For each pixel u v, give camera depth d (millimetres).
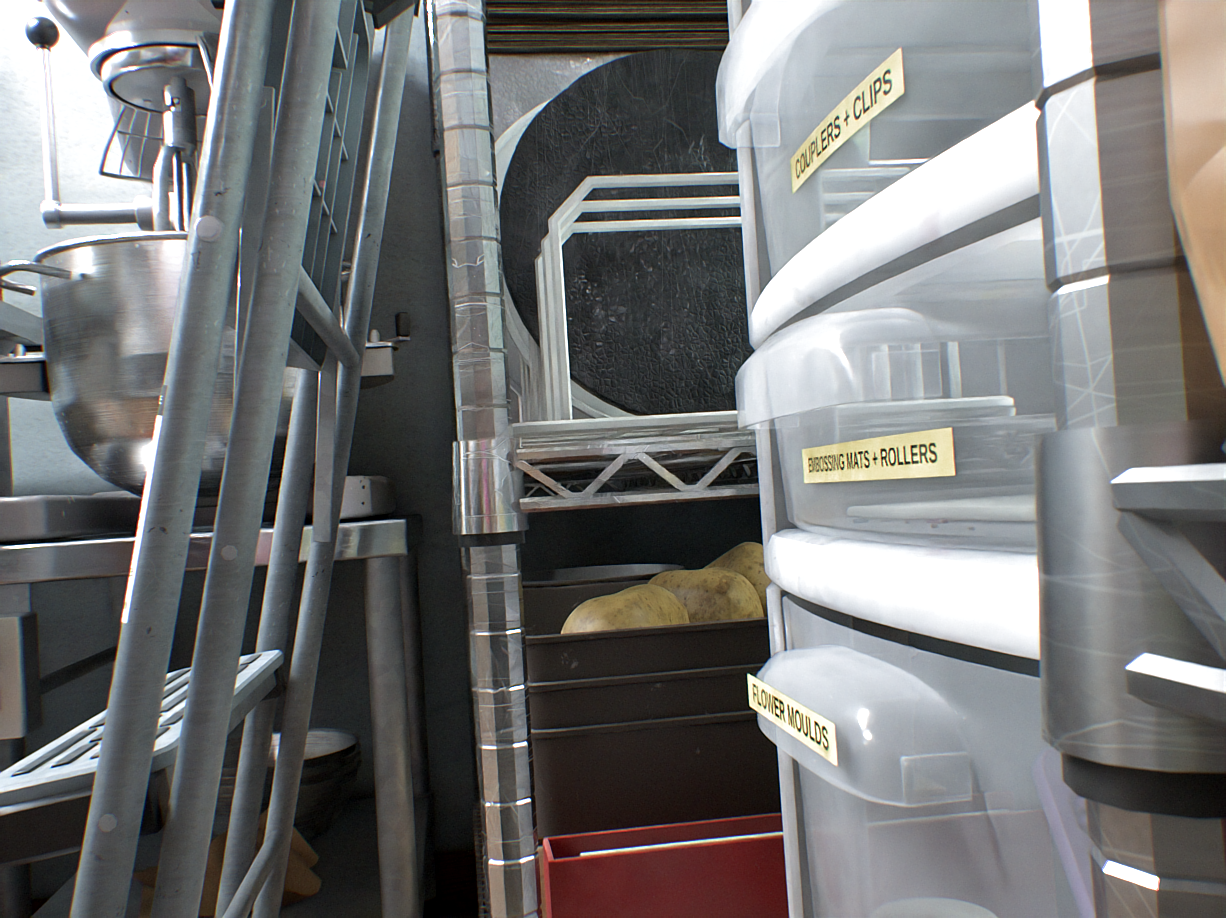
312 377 950
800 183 391
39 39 1613
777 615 497
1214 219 121
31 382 1336
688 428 634
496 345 529
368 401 1835
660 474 532
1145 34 147
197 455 544
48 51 1627
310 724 1806
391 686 1210
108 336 1222
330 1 570
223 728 550
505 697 522
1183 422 143
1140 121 147
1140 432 144
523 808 523
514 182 737
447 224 533
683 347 731
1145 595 143
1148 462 144
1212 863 144
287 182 560
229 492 551
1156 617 142
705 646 649
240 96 553
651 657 645
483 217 528
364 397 1834
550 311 644
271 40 595
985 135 265
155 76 1333
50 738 1755
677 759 646
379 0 763
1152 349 146
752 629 653
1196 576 130
